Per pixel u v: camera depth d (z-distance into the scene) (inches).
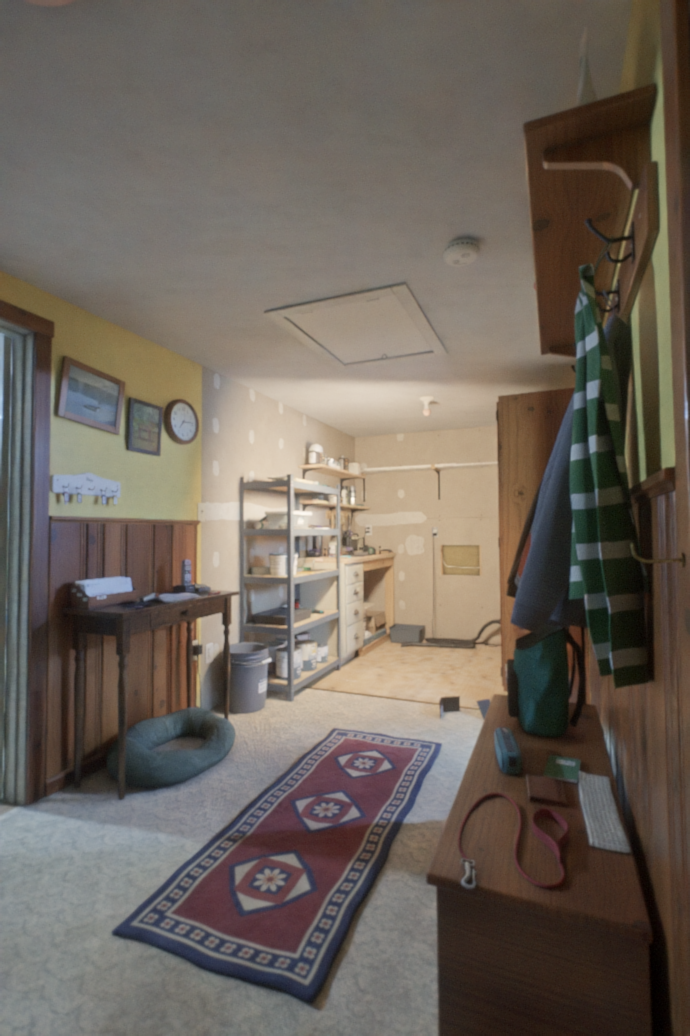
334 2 38.33
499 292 84.89
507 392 145.72
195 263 75.13
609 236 45.54
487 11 39.07
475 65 43.59
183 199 60.76
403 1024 43.03
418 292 84.69
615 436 34.58
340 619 155.22
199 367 119.60
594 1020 31.98
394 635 191.78
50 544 82.69
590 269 35.28
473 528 191.88
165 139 51.51
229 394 130.51
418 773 86.93
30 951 50.86
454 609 193.61
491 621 181.23
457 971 35.33
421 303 88.76
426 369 124.67
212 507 122.94
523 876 35.26
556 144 34.68
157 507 105.95
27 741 78.69
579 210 41.82
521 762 49.81
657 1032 34.70
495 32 40.72
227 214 63.67
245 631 131.71
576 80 45.10
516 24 40.09
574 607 42.91
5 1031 42.67
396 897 58.03
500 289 83.85
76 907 56.82
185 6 38.55
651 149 32.71
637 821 41.11
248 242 69.81
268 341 105.80
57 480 84.05
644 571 33.37
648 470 36.29
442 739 102.26
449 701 117.88
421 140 51.88
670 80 24.38
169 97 46.56
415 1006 44.66
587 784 47.63
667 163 25.36
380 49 42.08
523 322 97.12
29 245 70.17
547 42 41.58
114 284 81.26
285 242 69.88
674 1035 28.85
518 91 46.19
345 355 114.24
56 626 83.32
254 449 140.89
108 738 92.42
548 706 59.02
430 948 50.88
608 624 36.03
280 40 41.25
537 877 35.28
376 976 47.71
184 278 79.51
